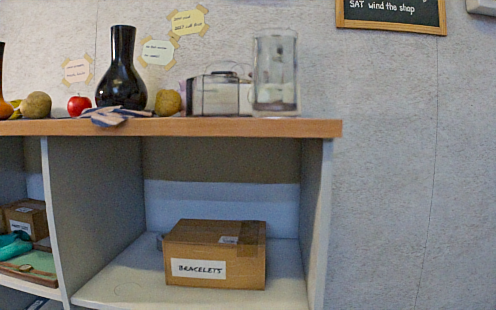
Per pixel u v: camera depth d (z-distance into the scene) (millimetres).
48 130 525
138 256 847
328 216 528
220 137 1013
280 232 1029
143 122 510
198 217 1044
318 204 556
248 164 1015
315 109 1000
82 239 671
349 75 982
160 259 839
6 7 1043
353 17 954
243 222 830
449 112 967
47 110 622
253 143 1008
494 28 922
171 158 1031
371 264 1035
